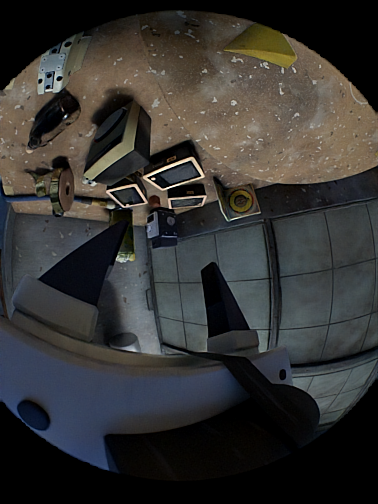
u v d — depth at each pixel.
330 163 0.141
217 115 0.107
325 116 0.058
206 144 0.155
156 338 0.620
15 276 0.228
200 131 0.132
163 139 0.187
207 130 0.130
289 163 0.178
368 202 0.137
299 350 0.265
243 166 0.204
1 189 0.143
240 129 0.125
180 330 0.558
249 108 0.091
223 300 0.082
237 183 0.351
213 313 0.084
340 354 0.156
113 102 0.101
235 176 0.315
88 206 0.371
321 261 0.266
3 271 0.165
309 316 0.270
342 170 0.144
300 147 0.132
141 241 0.664
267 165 0.195
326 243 0.257
